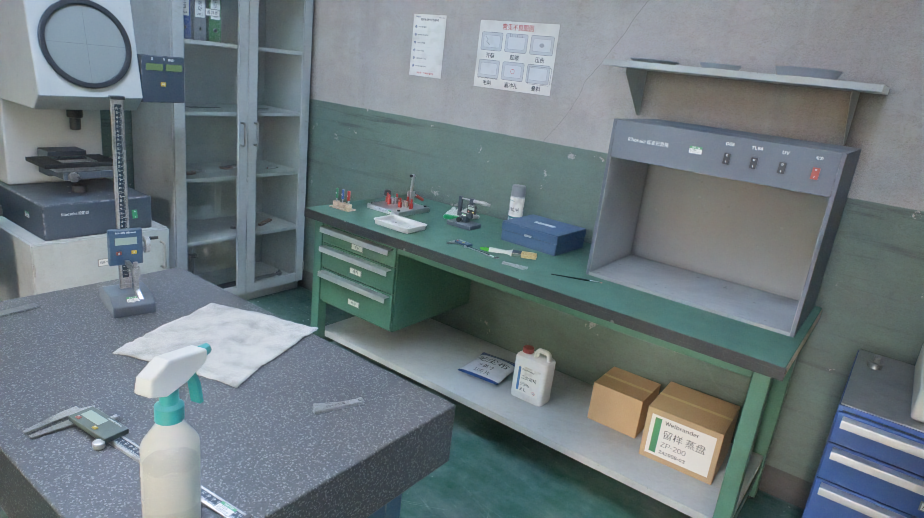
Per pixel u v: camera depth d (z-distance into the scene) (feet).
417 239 8.207
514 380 8.440
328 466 3.260
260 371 4.124
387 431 3.626
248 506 2.914
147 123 10.530
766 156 6.159
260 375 4.074
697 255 8.012
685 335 6.045
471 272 7.501
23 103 8.057
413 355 9.332
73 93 8.048
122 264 4.724
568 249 8.412
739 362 5.780
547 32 8.893
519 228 8.431
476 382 8.749
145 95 8.836
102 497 2.864
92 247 8.630
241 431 3.467
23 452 3.098
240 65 10.697
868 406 5.794
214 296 5.233
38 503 2.886
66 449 3.156
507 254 8.007
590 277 7.464
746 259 7.661
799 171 6.007
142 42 10.191
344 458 3.339
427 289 9.167
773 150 6.112
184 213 10.593
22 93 8.022
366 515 3.514
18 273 8.479
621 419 7.874
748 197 7.528
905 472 5.529
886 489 5.641
